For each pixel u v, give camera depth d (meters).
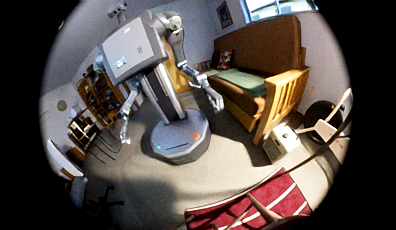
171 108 0.702
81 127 1.087
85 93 1.256
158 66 0.509
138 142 1.043
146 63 0.325
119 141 1.144
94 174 0.527
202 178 0.515
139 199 0.379
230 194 0.356
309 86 0.366
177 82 1.992
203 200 0.367
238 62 1.035
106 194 0.285
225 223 0.185
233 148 0.650
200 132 0.604
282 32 0.298
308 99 0.412
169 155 0.505
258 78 0.690
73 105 0.998
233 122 0.890
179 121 0.778
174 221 0.240
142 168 0.675
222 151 0.663
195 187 0.464
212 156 0.654
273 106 0.337
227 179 0.455
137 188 0.475
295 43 0.244
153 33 0.259
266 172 0.372
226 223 0.183
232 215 0.221
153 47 0.295
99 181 0.448
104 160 0.805
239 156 0.571
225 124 0.907
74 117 0.372
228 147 0.675
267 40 0.484
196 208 0.319
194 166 0.619
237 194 0.336
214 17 1.291
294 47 0.269
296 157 0.305
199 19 1.378
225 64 1.179
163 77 0.558
